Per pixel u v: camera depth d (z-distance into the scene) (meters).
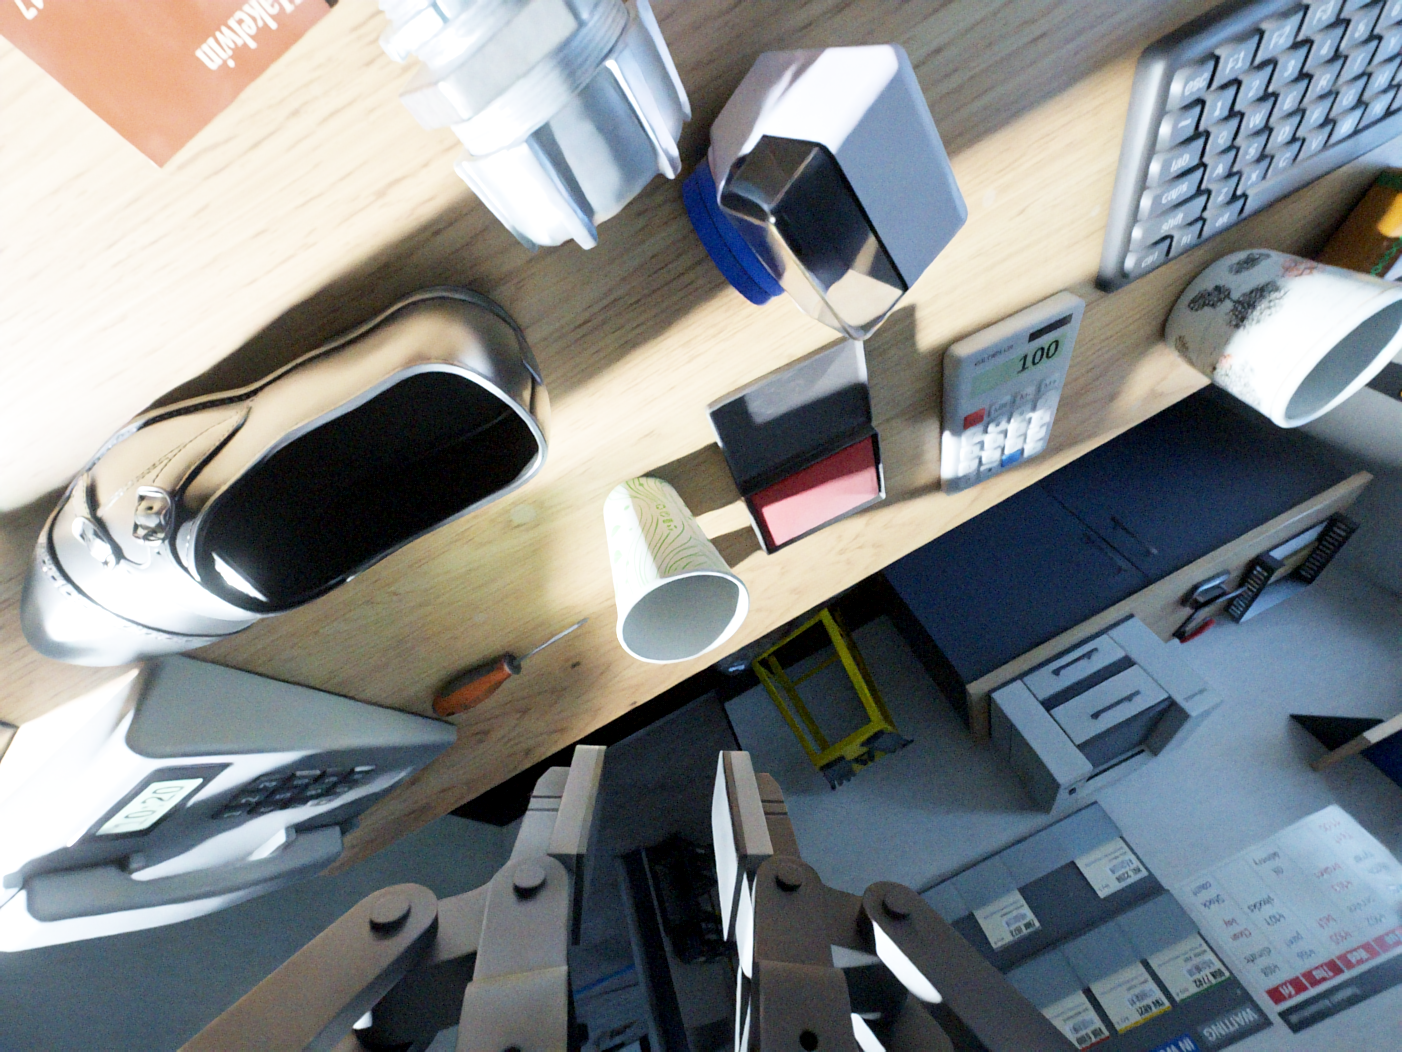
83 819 0.312
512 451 0.274
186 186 0.205
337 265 0.236
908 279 0.218
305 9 0.186
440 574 0.367
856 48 0.181
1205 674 1.814
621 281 0.281
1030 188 0.324
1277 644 1.787
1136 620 1.541
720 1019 3.295
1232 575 1.640
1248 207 0.368
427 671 0.426
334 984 0.071
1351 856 1.476
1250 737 1.686
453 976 0.082
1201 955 1.468
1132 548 1.631
